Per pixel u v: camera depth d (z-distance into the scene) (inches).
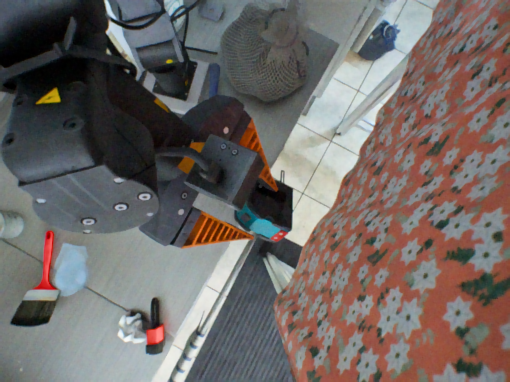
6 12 4.52
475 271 7.31
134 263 24.32
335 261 16.65
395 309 9.50
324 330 13.60
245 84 24.54
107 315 23.79
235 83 25.20
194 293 24.14
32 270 24.08
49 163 4.70
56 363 23.29
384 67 63.83
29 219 24.55
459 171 10.82
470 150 10.82
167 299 24.04
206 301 57.36
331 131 61.90
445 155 12.27
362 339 10.38
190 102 25.30
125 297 23.99
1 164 25.04
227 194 7.68
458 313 7.11
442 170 11.97
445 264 8.41
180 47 20.72
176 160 8.69
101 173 5.09
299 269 24.14
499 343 5.84
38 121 4.79
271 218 14.37
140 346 23.57
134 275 24.20
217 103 10.30
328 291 15.77
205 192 7.88
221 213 24.95
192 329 56.70
